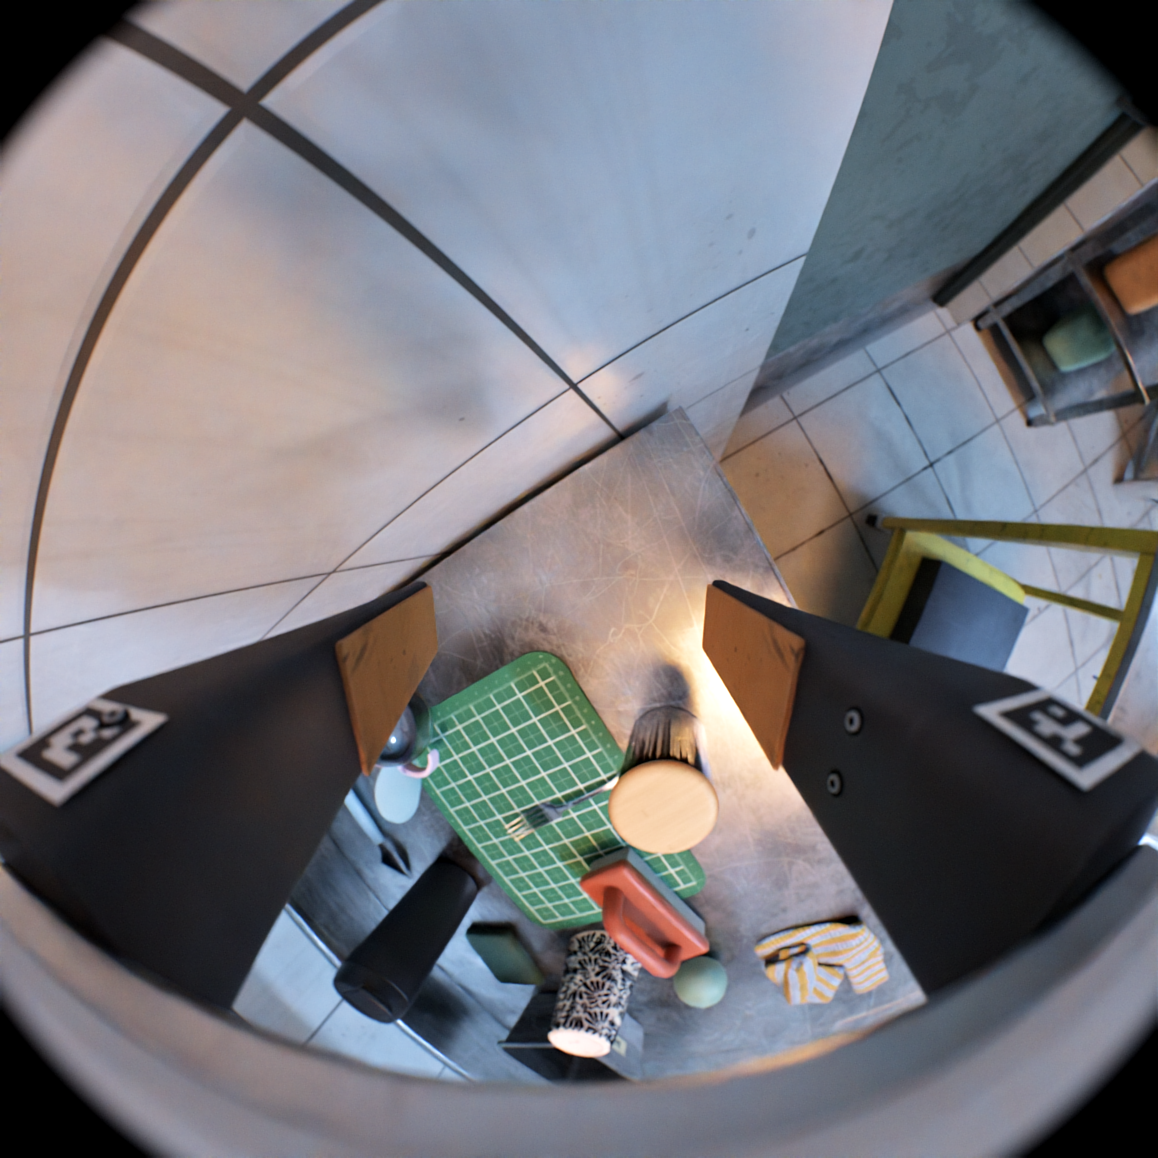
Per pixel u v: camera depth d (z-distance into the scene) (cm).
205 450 10.1
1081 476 84.7
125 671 17.5
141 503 9.6
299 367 10.1
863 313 76.9
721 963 38.1
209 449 10.2
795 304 55.7
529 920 42.9
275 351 8.9
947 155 24.1
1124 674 21.6
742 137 8.9
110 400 6.1
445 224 8.4
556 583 36.6
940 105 16.3
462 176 7.2
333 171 5.4
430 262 9.4
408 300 10.4
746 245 15.6
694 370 29.9
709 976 34.1
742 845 35.8
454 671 40.1
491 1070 40.7
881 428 102.4
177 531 12.2
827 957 33.7
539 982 42.9
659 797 24.8
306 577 25.4
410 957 30.3
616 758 37.1
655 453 33.4
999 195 34.9
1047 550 91.8
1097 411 58.4
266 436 11.7
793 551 113.0
